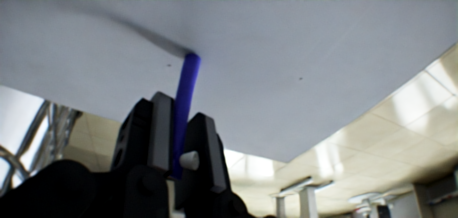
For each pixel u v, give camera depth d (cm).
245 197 319.6
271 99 13.6
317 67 11.3
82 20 9.4
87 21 9.4
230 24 9.6
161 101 8.2
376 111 139.4
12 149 40.4
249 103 14.0
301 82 12.2
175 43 10.5
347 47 10.1
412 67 10.6
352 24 9.0
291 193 297.0
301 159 203.1
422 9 7.9
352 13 8.6
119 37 10.2
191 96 9.7
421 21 8.3
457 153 196.2
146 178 5.3
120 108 15.1
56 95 14.3
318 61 10.9
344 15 8.7
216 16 9.3
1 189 37.5
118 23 9.6
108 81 12.9
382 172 233.5
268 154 19.7
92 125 173.5
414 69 10.7
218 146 8.8
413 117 143.1
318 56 10.7
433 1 7.5
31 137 46.4
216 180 7.4
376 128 156.5
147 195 5.1
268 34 9.9
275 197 311.8
